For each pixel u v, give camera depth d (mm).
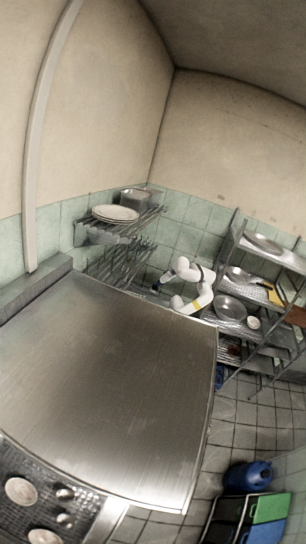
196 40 636
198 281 1140
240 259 1610
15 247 550
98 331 570
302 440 1167
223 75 994
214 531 387
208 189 1466
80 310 624
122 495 197
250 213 1428
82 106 552
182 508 174
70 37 303
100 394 401
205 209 1541
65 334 528
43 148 499
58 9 183
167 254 1820
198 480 958
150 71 815
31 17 155
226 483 859
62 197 694
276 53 471
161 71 925
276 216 1357
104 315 632
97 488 202
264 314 1735
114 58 525
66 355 470
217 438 1350
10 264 550
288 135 1051
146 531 480
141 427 347
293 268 1090
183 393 443
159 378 474
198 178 1455
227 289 1317
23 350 438
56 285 697
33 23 177
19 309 549
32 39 220
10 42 180
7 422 265
